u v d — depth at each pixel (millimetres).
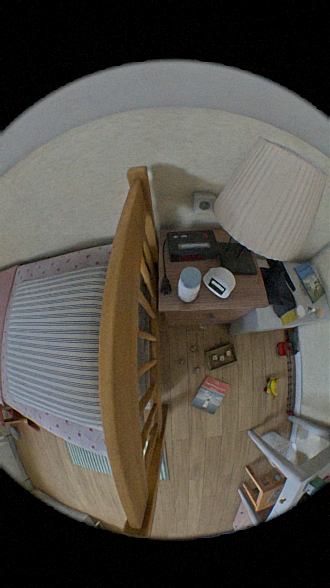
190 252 466
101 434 342
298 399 723
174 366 913
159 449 350
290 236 223
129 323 231
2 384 357
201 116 169
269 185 172
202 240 481
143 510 81
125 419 157
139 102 122
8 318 486
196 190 410
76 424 349
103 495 436
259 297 470
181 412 804
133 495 87
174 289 485
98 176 323
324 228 448
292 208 176
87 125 155
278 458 333
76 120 123
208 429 750
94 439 329
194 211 460
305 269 658
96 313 387
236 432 724
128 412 174
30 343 324
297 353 859
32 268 580
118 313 185
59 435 322
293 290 600
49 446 601
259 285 485
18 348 316
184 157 295
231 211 269
